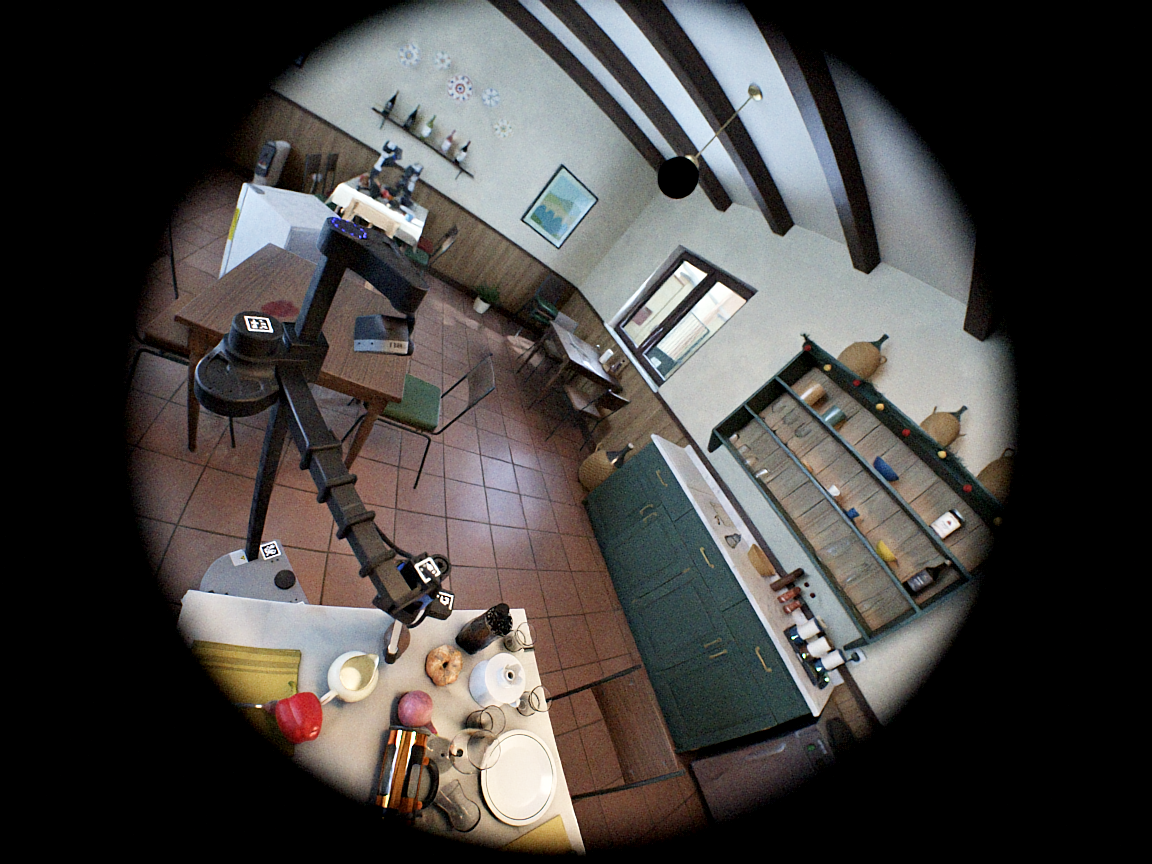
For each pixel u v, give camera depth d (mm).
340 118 2834
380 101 2854
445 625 764
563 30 2342
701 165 2947
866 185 1564
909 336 1792
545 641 1695
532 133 3515
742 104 1801
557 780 623
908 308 1830
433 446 2216
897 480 1639
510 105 3247
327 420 1774
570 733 1372
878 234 1826
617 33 1947
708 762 1452
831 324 2216
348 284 1537
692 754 1632
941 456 1271
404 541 1602
